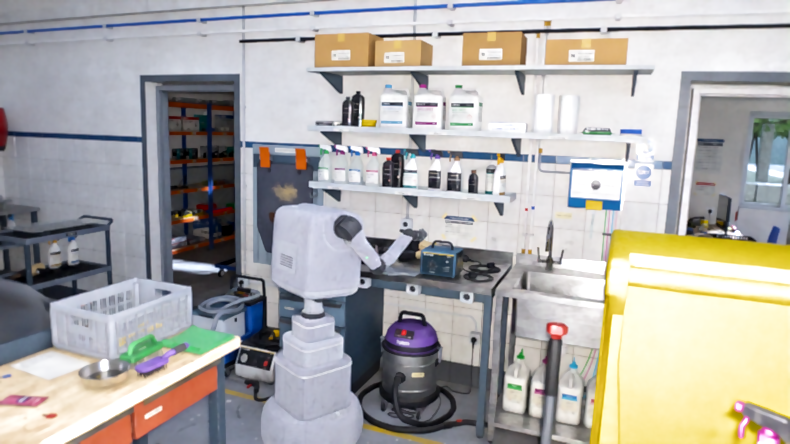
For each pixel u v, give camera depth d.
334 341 2.967
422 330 3.270
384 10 3.546
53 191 5.036
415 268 3.284
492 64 3.117
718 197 6.527
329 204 3.963
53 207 5.064
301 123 3.962
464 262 3.479
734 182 6.443
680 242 2.218
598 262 3.307
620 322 2.040
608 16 3.059
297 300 3.365
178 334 2.121
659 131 3.105
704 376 1.972
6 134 4.957
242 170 4.208
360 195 3.861
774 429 0.965
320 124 3.567
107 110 4.651
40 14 4.726
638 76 3.108
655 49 3.057
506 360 3.620
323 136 3.909
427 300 3.775
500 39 3.082
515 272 3.269
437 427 3.137
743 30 2.887
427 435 3.107
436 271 3.094
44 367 1.783
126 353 1.817
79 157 4.850
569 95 3.075
